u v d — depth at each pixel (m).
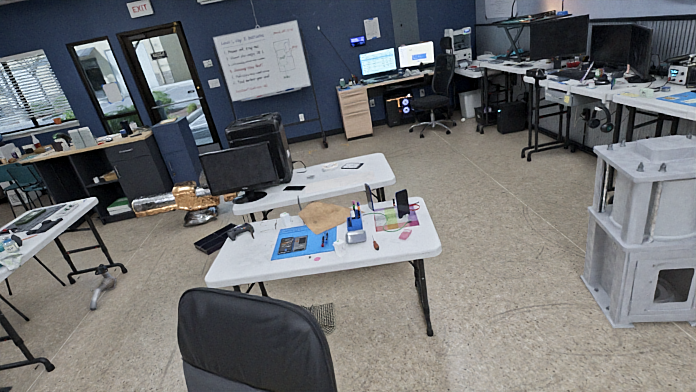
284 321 0.922
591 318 2.047
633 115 2.637
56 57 5.667
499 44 5.319
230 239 2.303
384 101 6.177
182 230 4.082
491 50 5.591
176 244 3.801
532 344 1.968
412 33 5.940
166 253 3.665
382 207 2.312
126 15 5.522
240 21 5.676
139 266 3.528
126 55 5.748
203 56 5.829
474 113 5.859
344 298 2.575
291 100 6.205
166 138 4.490
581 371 1.783
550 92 3.316
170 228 4.190
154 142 4.478
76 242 4.327
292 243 2.104
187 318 1.070
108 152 4.278
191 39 5.720
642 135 3.212
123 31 5.602
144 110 6.078
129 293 3.137
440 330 2.166
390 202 2.353
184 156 4.593
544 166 3.850
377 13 5.787
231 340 0.997
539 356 1.897
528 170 3.835
